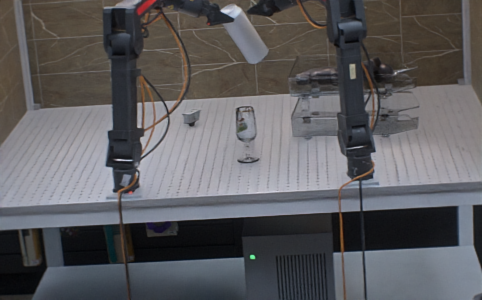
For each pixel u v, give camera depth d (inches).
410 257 160.60
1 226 128.20
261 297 140.82
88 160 139.81
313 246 138.79
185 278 159.46
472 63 155.71
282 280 140.10
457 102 151.13
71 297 156.35
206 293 154.59
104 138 147.43
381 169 129.72
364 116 125.10
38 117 158.27
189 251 175.74
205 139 144.14
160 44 159.08
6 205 127.50
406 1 156.18
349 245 174.02
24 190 131.58
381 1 156.31
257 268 139.83
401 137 139.55
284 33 158.00
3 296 181.67
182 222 174.54
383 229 173.03
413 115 147.28
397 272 156.41
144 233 175.36
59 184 132.61
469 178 125.17
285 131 144.86
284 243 138.83
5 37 152.47
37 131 152.29
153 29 158.55
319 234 138.36
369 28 157.36
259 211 126.57
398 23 157.02
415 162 131.06
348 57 123.75
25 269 178.07
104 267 164.80
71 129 152.03
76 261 177.23
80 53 159.85
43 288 159.65
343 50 123.57
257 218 143.90
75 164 138.77
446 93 155.25
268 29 157.94
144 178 132.57
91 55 159.86
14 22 157.39
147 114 155.90
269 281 140.22
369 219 172.73
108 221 127.56
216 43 158.74
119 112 126.65
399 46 157.87
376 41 157.81
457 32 157.04
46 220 127.81
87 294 156.88
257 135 144.16
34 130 152.80
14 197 129.68
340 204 124.34
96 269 164.35
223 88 160.41
